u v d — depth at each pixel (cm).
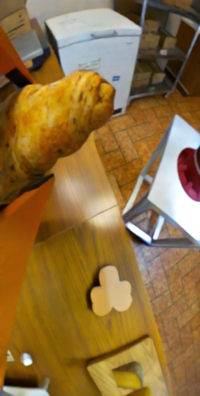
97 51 66.7
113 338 26.3
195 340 95.5
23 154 6.1
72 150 6.9
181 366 90.2
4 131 5.8
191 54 94.1
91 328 26.9
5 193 7.6
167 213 46.1
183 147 50.4
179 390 81.3
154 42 77.5
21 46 35.6
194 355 91.3
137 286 28.3
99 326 27.0
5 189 7.4
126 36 59.9
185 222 45.3
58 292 28.5
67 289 28.6
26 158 6.3
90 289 28.5
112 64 79.1
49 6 54.2
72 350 25.9
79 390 23.3
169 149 50.2
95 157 33.4
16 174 6.9
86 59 70.1
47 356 25.5
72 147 6.7
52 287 28.7
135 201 123.1
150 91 127.8
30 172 7.2
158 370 22.2
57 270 29.3
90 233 30.5
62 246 30.2
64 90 5.1
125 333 26.4
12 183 7.3
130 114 139.1
